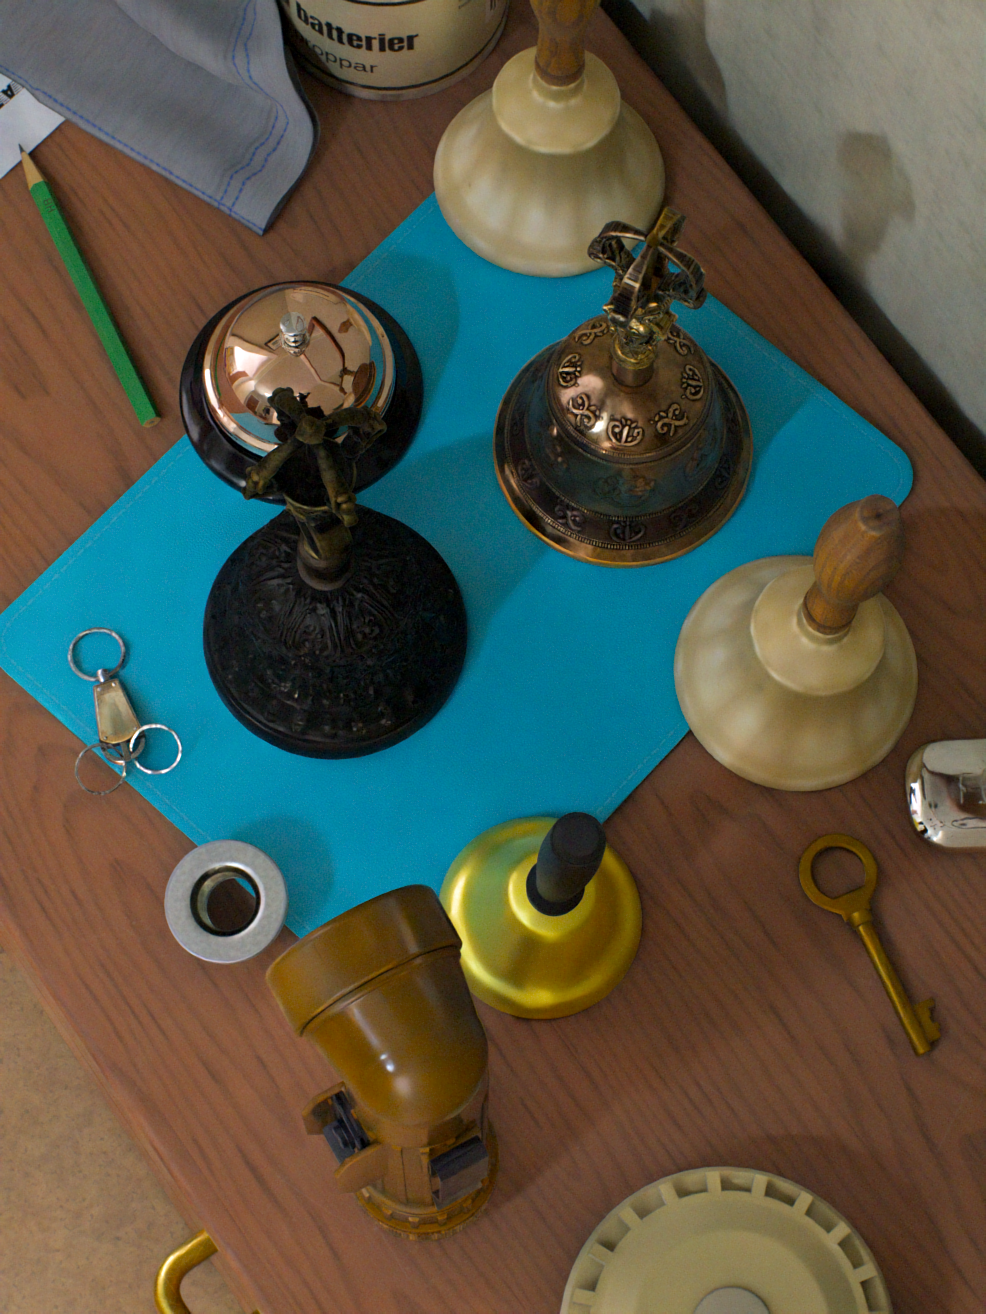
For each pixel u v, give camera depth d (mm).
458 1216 961
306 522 942
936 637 1054
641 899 1024
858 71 1010
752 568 1048
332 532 943
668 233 937
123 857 1027
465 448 1072
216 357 1047
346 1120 855
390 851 1025
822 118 1058
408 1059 803
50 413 1079
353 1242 986
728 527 1063
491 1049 1007
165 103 1115
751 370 1082
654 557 1054
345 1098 856
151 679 1044
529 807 1030
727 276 1098
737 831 1031
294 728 1023
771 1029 1010
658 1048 1007
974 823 1019
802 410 1077
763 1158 996
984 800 1022
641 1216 964
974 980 1015
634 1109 1001
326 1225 988
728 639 1021
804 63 1044
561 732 1039
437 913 820
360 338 1041
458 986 816
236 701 1030
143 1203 1788
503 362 1083
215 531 1062
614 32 1130
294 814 1029
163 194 1107
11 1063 1814
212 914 1021
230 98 1117
